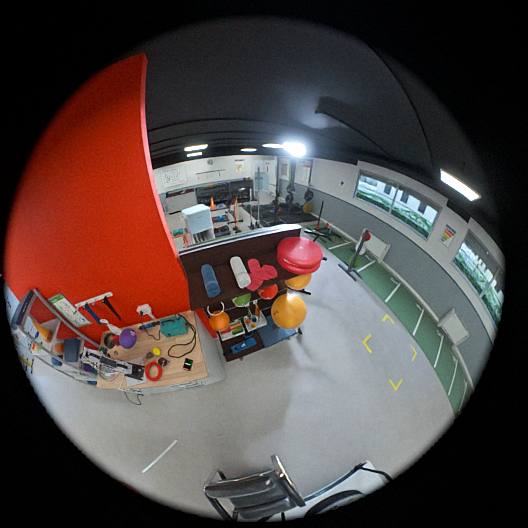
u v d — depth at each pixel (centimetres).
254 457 65.6
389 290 234.8
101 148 25.7
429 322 149.5
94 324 78.8
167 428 80.6
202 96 68.0
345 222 401.3
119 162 36.4
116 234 56.6
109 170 35.6
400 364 118.2
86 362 40.6
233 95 75.4
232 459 62.2
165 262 83.2
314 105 84.3
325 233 404.4
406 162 139.3
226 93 69.8
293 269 95.4
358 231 363.7
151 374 72.1
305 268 94.3
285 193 663.2
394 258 267.1
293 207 599.3
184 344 94.3
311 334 186.9
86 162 24.2
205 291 87.4
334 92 47.8
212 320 125.9
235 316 162.5
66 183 21.2
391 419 59.3
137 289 84.5
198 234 313.1
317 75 32.2
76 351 55.6
